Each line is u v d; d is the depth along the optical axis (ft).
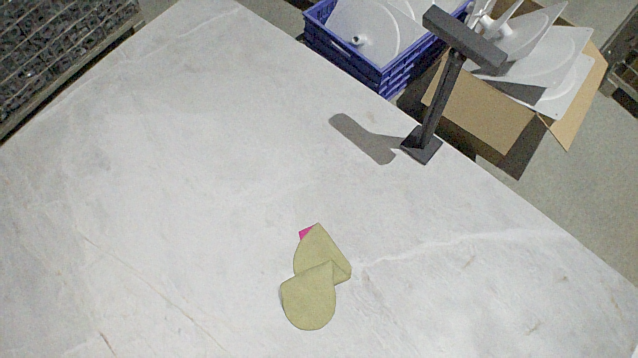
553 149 6.252
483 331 2.345
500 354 2.292
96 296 2.362
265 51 3.095
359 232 2.568
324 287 2.385
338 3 6.165
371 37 5.978
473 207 2.649
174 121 2.843
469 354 2.292
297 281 2.385
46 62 5.677
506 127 5.135
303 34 6.989
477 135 5.344
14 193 2.601
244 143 2.787
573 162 6.173
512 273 2.483
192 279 2.427
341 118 2.880
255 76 3.003
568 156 6.212
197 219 2.573
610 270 2.494
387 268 2.484
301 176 2.704
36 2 5.056
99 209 2.578
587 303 2.409
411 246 2.540
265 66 3.040
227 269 2.458
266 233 2.551
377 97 2.956
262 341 2.302
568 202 5.905
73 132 2.795
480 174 2.742
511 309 2.396
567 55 4.787
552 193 5.956
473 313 2.386
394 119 2.888
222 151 2.760
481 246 2.548
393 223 2.595
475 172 2.746
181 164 2.717
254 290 2.414
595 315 2.379
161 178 2.674
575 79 5.048
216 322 2.335
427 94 5.468
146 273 2.430
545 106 4.913
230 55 3.075
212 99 2.918
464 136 6.044
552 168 6.120
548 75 4.722
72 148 2.745
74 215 2.556
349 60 5.854
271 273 2.456
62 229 2.516
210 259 2.478
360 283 2.446
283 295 2.360
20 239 2.478
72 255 2.453
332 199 2.648
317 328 2.329
